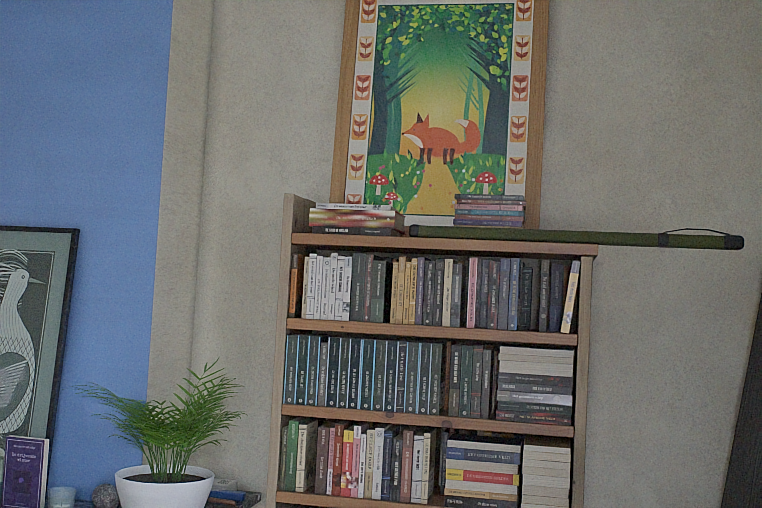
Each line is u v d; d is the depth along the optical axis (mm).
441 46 2470
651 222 2363
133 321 2329
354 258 2250
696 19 2376
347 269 2242
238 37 2626
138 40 2381
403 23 2503
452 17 2479
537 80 2393
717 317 2315
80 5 2421
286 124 2579
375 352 2217
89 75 2402
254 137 2596
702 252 2333
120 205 2359
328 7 2578
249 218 2582
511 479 2122
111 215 2362
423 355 2191
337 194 2445
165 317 2402
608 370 2359
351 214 2250
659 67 2386
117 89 2383
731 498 2130
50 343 2329
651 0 2402
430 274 2205
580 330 2117
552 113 2433
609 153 2396
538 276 2411
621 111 2398
